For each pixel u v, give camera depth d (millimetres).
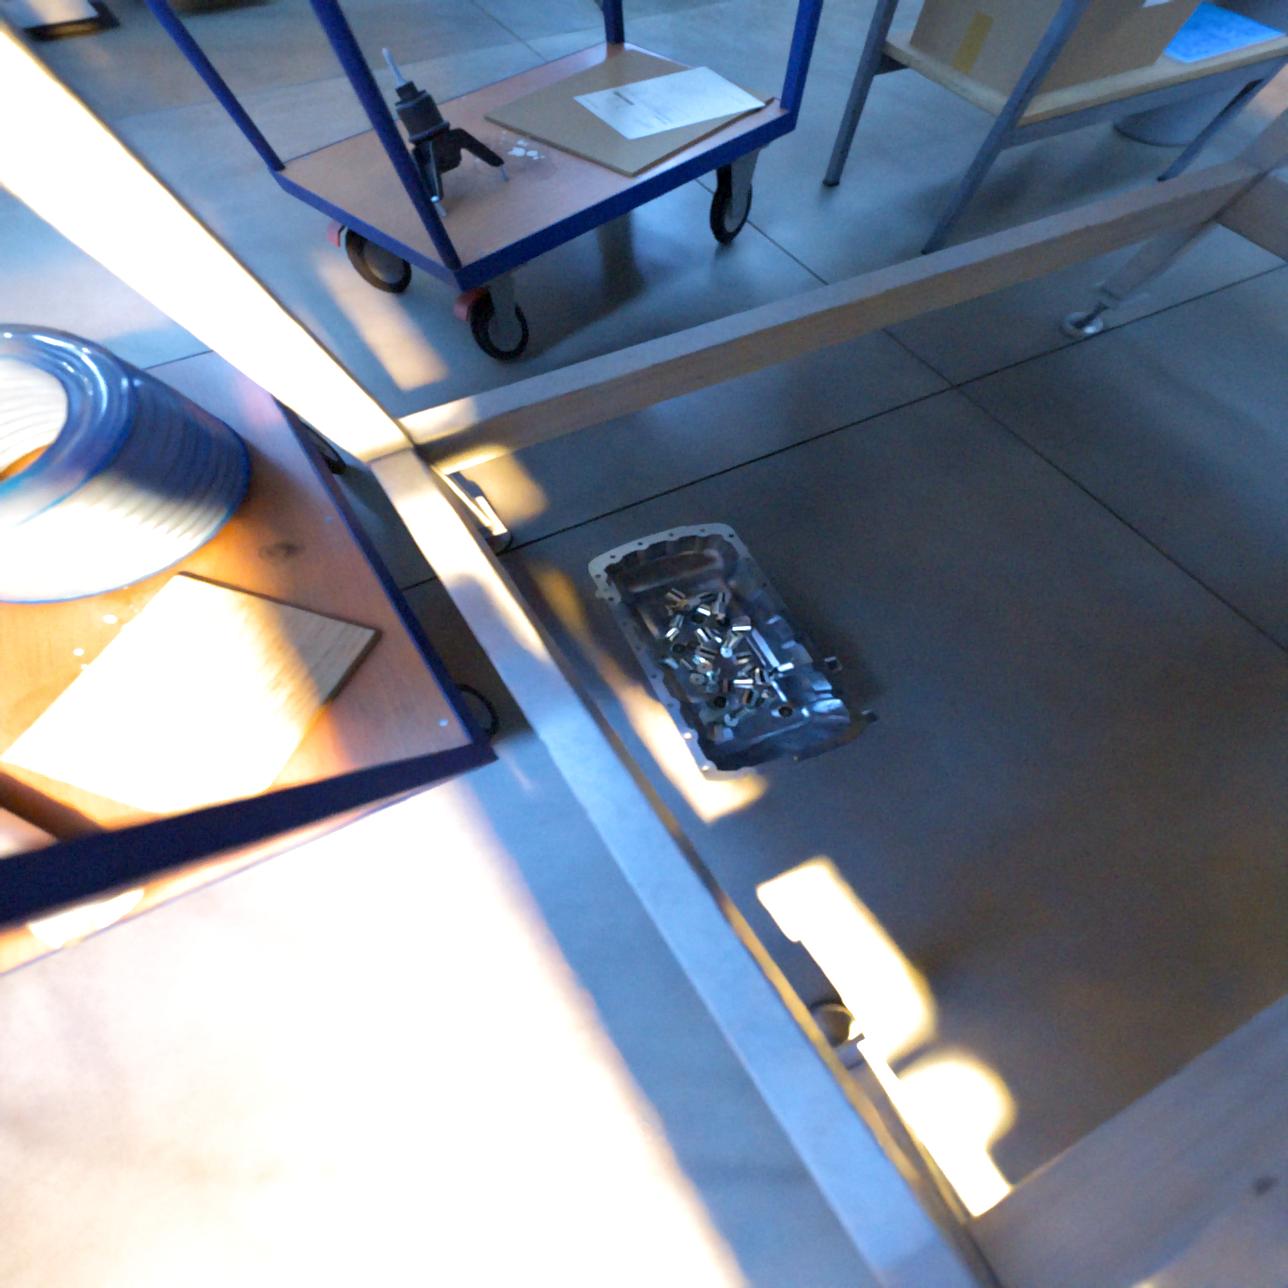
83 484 332
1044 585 636
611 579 543
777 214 922
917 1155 310
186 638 386
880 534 662
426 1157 424
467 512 527
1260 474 706
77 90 185
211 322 252
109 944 479
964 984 474
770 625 543
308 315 809
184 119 1022
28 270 843
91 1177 417
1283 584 640
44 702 375
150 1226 406
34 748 354
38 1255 399
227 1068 445
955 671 591
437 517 372
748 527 664
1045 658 599
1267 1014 305
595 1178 420
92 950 477
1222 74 756
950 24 694
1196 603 628
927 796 538
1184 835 526
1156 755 557
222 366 506
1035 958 482
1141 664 597
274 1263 399
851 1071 387
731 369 487
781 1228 409
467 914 492
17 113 167
